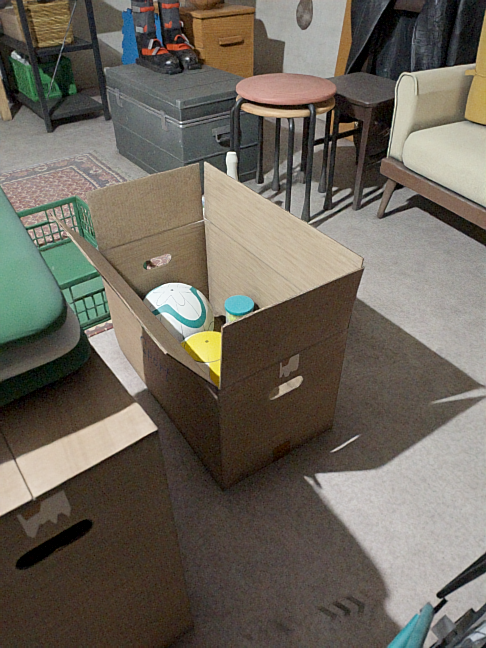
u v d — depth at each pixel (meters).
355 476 1.168
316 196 2.318
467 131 1.767
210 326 1.395
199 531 1.067
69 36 2.894
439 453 1.215
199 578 0.991
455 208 1.738
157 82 2.264
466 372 1.428
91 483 0.533
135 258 1.389
